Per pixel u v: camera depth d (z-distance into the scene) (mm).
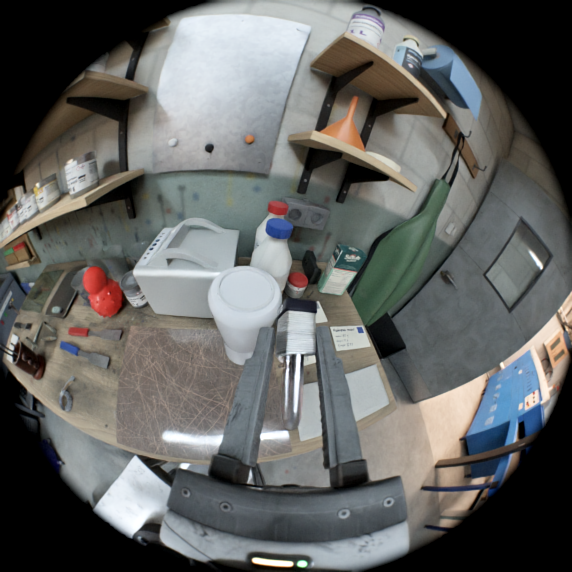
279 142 322
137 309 330
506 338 356
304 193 438
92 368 177
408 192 468
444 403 1029
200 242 320
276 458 199
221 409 247
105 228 328
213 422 224
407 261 601
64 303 202
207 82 144
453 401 1033
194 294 293
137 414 173
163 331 319
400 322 1269
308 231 559
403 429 868
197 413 227
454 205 514
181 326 345
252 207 455
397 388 1178
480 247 548
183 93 147
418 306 1092
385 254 672
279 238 257
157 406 205
